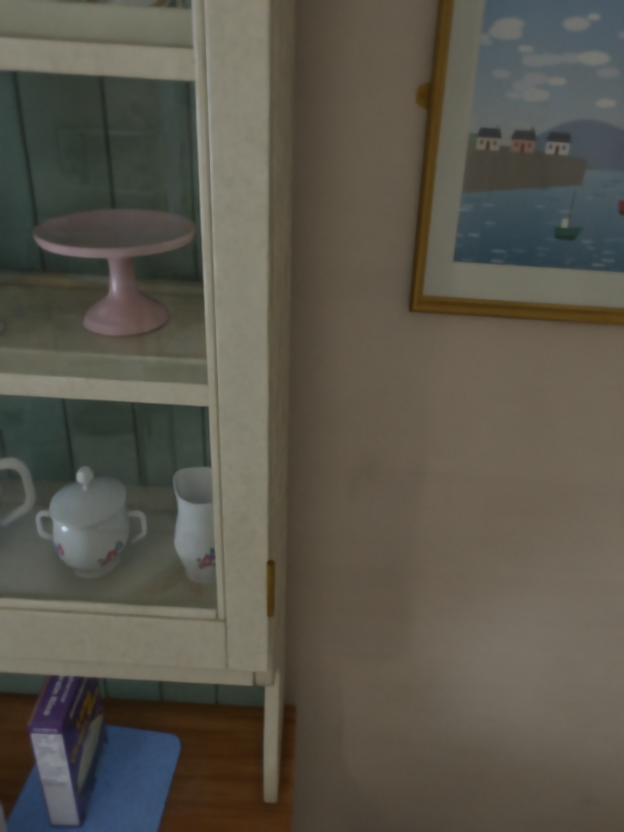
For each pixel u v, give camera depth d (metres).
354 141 0.642
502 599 0.890
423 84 0.618
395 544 0.853
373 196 0.664
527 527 0.838
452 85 0.615
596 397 0.756
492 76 0.611
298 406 0.769
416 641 0.926
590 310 0.702
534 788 1.059
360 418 0.774
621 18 0.589
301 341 0.733
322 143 0.643
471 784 1.058
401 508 0.829
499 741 1.012
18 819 0.782
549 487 0.811
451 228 0.673
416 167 0.651
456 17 0.591
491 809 1.084
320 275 0.700
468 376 0.748
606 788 1.055
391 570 0.872
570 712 0.982
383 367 0.745
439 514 0.831
